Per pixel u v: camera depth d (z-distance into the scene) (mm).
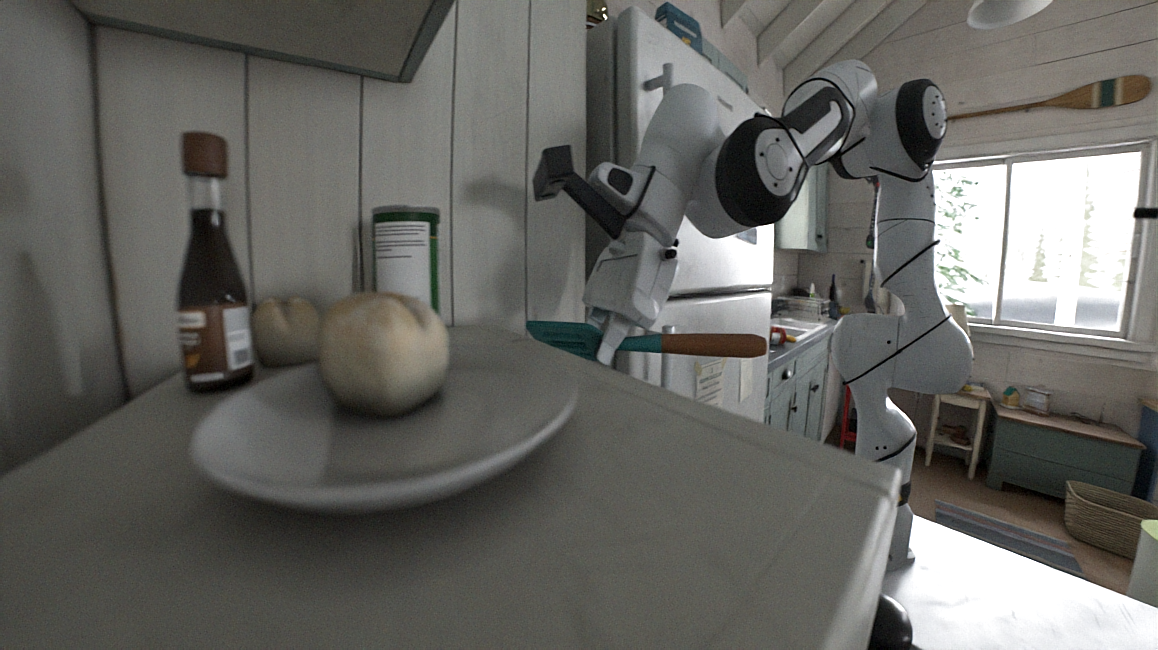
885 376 562
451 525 106
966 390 2172
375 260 324
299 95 339
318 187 364
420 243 331
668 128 432
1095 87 1654
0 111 147
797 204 2799
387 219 314
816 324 2527
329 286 383
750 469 138
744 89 1824
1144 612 378
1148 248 1537
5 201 150
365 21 287
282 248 345
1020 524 1658
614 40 675
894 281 551
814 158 390
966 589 486
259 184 323
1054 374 1943
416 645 67
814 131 392
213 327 186
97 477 99
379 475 115
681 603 80
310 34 290
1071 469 1673
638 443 165
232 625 62
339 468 116
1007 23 1201
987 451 2172
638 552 98
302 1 248
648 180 420
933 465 2385
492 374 218
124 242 248
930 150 459
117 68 232
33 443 160
